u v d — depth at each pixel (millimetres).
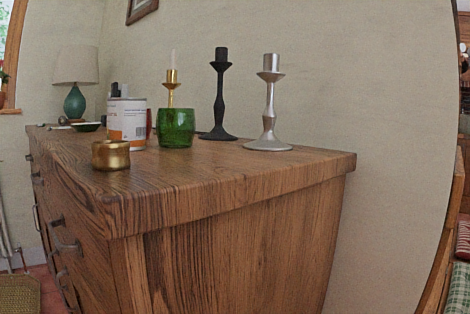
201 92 850
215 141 602
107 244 257
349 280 550
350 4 497
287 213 397
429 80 410
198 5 836
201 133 759
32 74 1278
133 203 207
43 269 1350
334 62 545
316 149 533
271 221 372
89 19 1469
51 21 1289
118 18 1324
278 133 663
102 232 194
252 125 718
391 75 462
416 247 444
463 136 2417
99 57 1545
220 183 270
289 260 423
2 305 888
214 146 516
